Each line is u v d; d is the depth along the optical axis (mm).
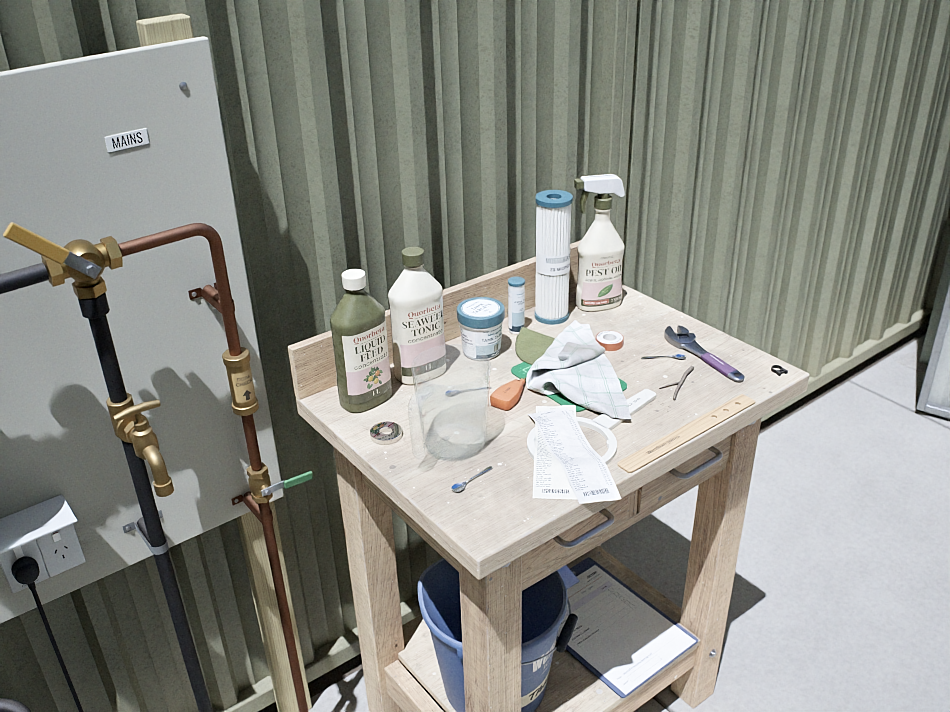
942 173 3001
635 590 2031
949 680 2047
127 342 1398
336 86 1539
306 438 1809
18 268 1252
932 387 2915
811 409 2998
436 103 1679
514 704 1524
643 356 1658
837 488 2648
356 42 1529
